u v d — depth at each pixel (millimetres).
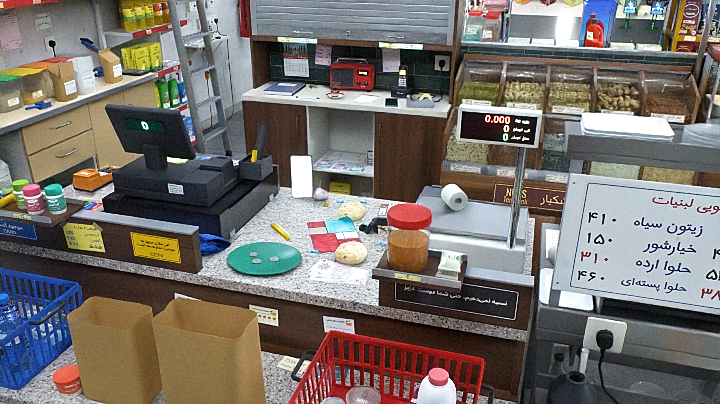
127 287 1766
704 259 1258
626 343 1383
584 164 2806
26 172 3293
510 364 1487
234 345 1268
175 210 1793
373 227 1865
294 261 1704
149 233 1640
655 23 4858
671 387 2542
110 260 1725
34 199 1646
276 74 3729
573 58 3196
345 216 1940
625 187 1245
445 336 1510
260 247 1781
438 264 1425
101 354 1402
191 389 1352
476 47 3317
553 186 2873
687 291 1296
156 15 4442
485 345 1486
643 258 1295
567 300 1534
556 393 1311
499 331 1444
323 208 2045
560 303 1522
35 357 1555
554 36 5115
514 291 1388
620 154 1225
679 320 1427
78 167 3828
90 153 3704
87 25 4127
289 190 2185
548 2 4915
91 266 1774
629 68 3112
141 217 1843
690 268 1274
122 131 1835
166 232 1621
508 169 2907
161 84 4615
